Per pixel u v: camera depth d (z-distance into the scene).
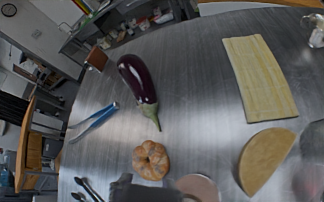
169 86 0.315
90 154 0.354
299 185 0.115
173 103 0.291
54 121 1.902
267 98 0.191
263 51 0.224
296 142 0.145
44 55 1.691
